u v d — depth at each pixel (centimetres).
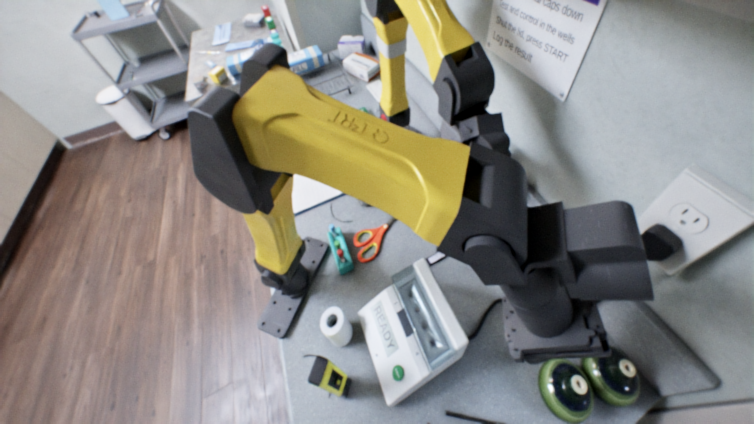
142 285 162.2
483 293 54.1
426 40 39.4
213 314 148.9
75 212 200.9
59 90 221.9
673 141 31.6
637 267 17.7
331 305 54.9
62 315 154.8
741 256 29.5
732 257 30.2
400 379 41.6
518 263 19.6
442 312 42.7
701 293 34.2
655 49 30.3
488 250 18.6
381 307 48.0
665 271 34.9
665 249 31.9
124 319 150.8
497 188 19.3
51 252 181.2
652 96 32.0
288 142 19.5
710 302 33.6
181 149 235.2
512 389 44.7
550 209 21.9
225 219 186.8
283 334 51.3
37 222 197.8
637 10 30.6
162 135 239.9
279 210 31.7
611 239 17.7
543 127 48.4
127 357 139.1
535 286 22.8
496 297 53.4
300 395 46.3
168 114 240.8
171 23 229.2
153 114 241.5
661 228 32.6
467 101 36.7
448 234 19.9
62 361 140.2
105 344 143.7
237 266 165.0
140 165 226.7
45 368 138.9
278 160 21.2
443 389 45.3
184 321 147.8
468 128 38.0
